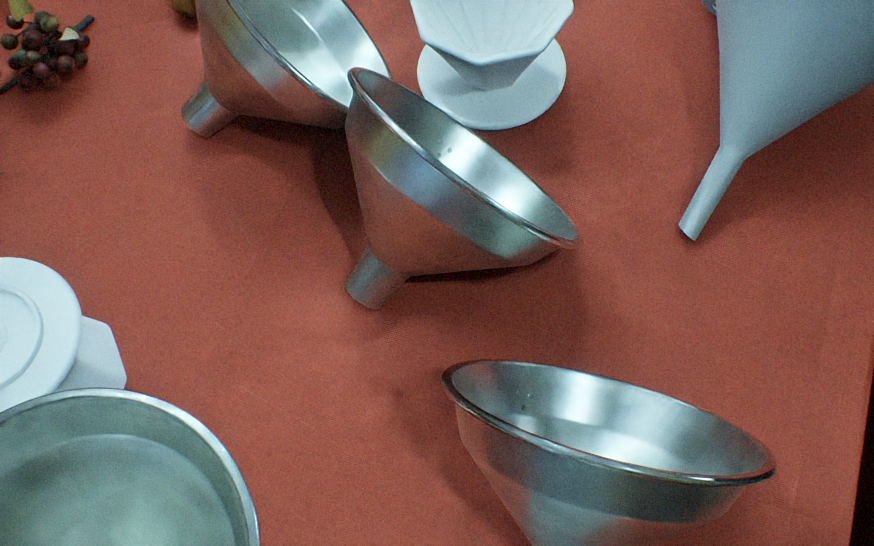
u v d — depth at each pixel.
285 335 0.610
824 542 0.534
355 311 0.615
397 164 0.512
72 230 0.654
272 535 0.551
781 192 0.643
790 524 0.540
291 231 0.646
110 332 0.611
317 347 0.605
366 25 0.729
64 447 0.489
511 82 0.672
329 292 0.623
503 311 0.611
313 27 0.710
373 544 0.546
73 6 0.751
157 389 0.596
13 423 0.467
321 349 0.604
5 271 0.553
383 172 0.519
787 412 0.571
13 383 0.520
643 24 0.717
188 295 0.626
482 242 0.524
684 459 0.542
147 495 0.500
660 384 0.583
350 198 0.656
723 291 0.611
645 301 0.610
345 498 0.559
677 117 0.676
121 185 0.669
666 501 0.428
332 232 0.644
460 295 0.618
